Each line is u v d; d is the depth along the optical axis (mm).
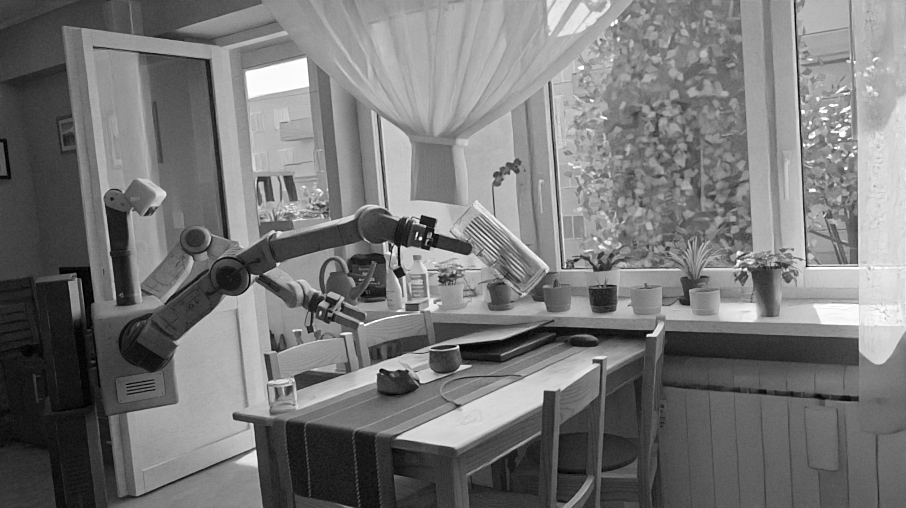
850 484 2358
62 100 4764
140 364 1807
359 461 1824
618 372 2407
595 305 2686
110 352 1875
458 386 2168
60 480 1893
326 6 3508
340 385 2296
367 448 1803
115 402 1884
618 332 2860
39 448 4563
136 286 2030
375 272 3462
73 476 1899
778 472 2474
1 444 4624
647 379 2160
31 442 4544
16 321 4913
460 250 1652
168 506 3498
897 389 2257
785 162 2555
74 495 1902
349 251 3599
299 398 2183
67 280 1890
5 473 4153
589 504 1982
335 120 3541
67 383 1898
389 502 1776
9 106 4955
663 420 2649
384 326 2836
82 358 1920
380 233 1675
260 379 4352
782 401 2443
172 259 2331
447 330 3302
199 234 2354
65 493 1893
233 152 4231
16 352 4828
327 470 1891
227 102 4205
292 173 4688
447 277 3018
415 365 2479
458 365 2312
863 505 2344
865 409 2126
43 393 4356
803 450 2424
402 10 2895
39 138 4962
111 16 3788
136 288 2029
